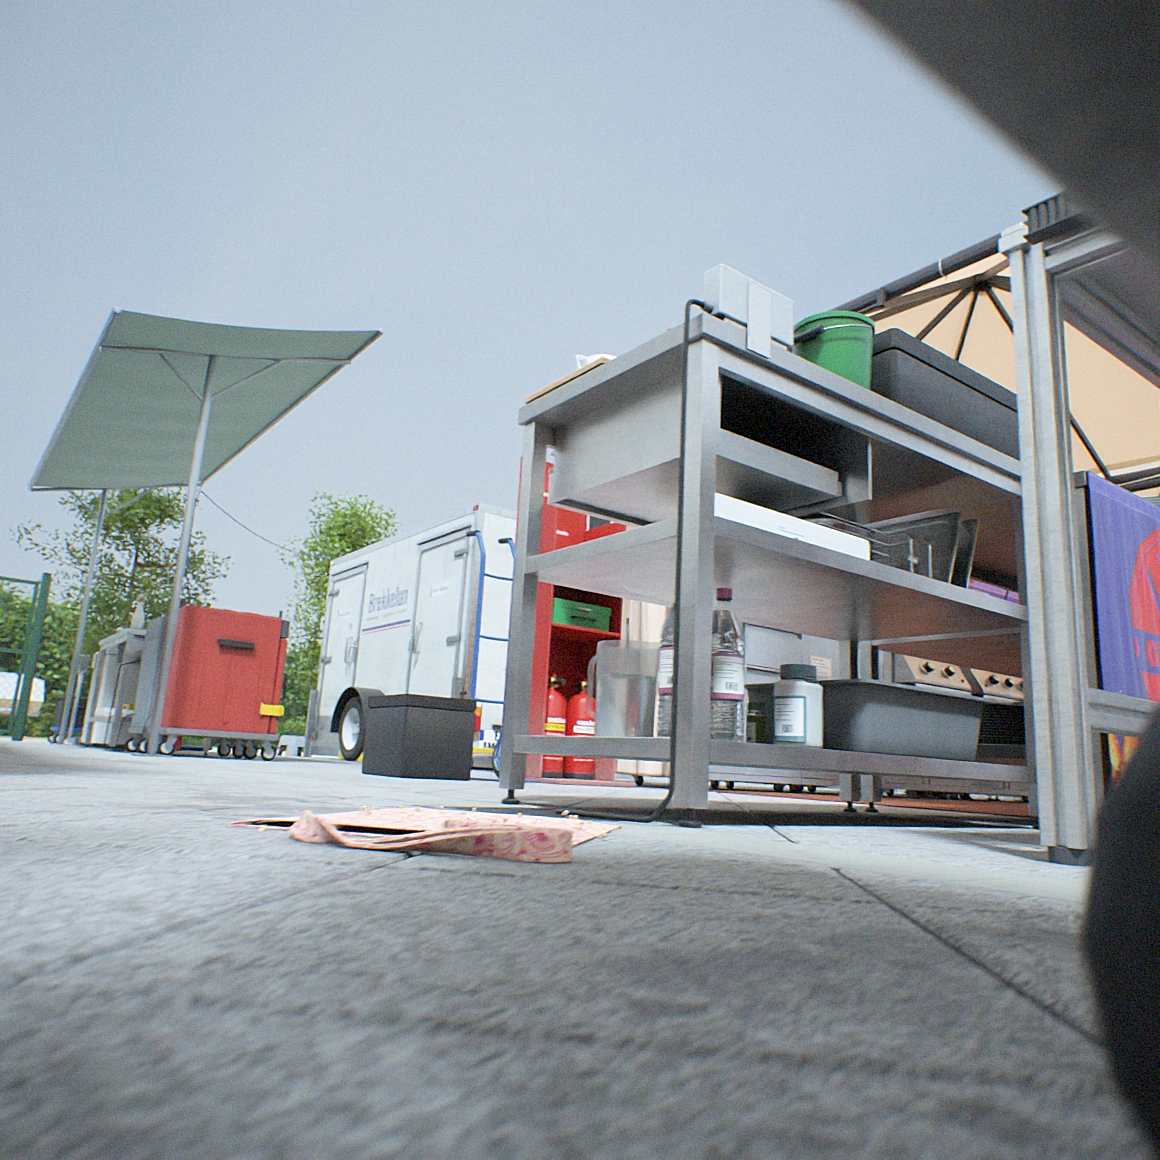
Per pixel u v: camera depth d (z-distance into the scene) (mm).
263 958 375
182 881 573
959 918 598
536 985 355
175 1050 255
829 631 2432
